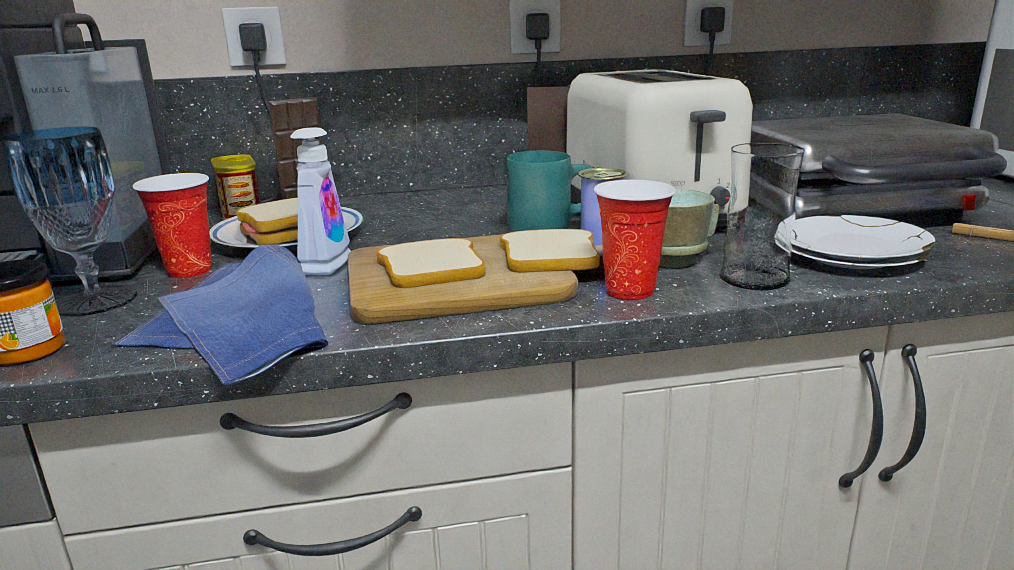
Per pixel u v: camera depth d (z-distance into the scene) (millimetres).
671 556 816
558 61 1174
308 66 1122
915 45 1278
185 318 700
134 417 641
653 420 746
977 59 1309
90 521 669
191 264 826
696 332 694
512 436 721
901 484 845
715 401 752
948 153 904
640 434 749
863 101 1297
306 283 748
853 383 777
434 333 662
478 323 680
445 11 1130
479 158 1206
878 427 753
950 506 870
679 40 1213
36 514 657
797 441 791
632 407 735
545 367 700
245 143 1130
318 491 702
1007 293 747
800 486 815
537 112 1089
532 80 1177
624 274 711
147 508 675
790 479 808
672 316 683
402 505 726
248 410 659
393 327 678
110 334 684
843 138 898
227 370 604
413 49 1141
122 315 728
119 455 651
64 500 657
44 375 607
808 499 824
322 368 636
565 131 1093
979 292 739
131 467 658
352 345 643
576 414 727
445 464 718
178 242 810
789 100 1271
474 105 1174
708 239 902
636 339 684
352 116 1145
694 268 804
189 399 624
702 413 754
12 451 632
